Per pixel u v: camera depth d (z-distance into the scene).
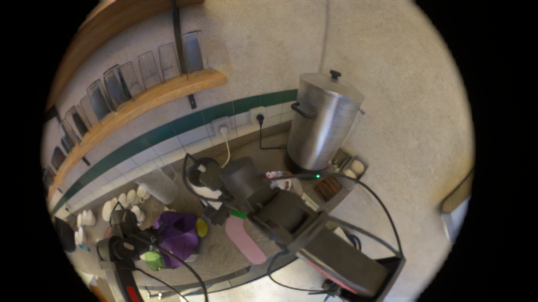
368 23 0.201
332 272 0.084
